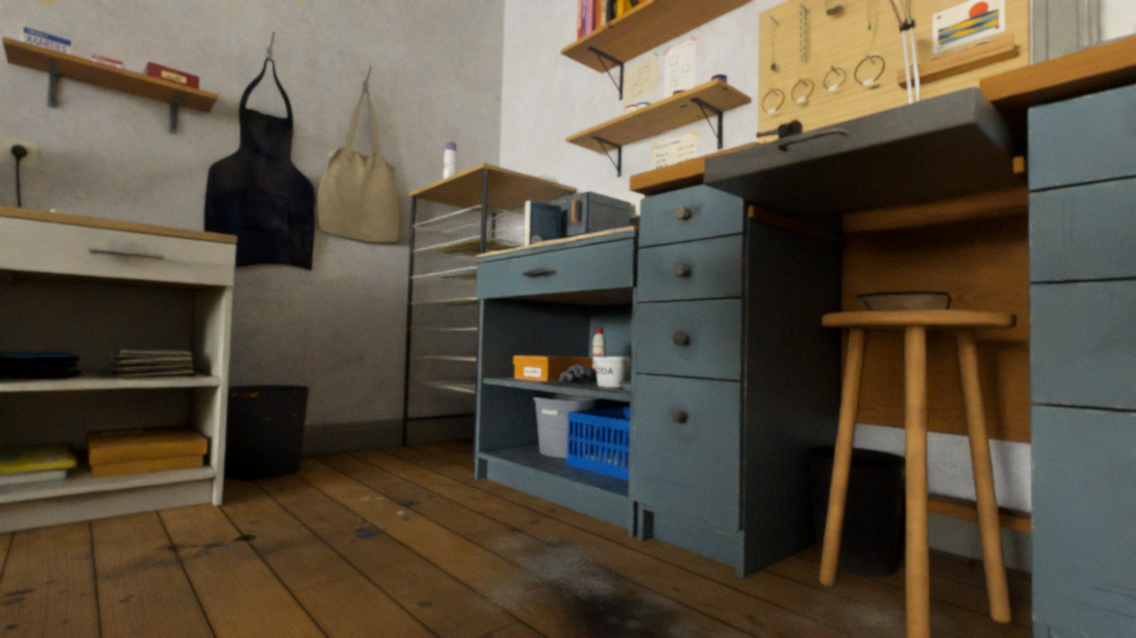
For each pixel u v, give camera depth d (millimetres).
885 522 1216
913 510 888
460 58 2835
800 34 1706
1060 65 798
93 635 903
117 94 1931
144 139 1978
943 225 1354
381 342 2541
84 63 1745
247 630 931
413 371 2642
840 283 1536
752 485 1222
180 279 1542
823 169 963
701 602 1077
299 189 2299
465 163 2846
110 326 1885
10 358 1527
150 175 1988
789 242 1348
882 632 980
